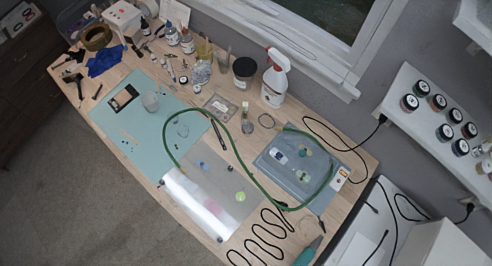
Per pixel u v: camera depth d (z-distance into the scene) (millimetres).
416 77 503
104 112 946
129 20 1050
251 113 953
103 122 928
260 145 904
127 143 895
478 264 591
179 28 1009
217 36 1046
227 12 845
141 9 1126
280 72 794
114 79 1012
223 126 917
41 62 1335
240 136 916
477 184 402
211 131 922
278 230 790
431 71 495
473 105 457
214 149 895
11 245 1362
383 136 789
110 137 903
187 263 1415
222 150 894
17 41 1103
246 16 838
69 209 1506
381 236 832
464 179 412
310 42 781
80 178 1598
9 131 1382
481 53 368
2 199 1493
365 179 854
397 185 916
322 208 814
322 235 783
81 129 1748
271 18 815
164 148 890
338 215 809
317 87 861
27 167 1610
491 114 429
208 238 776
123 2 1100
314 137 865
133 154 879
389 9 504
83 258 1384
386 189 904
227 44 1044
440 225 660
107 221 1492
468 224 719
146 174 850
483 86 408
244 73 887
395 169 859
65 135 1726
